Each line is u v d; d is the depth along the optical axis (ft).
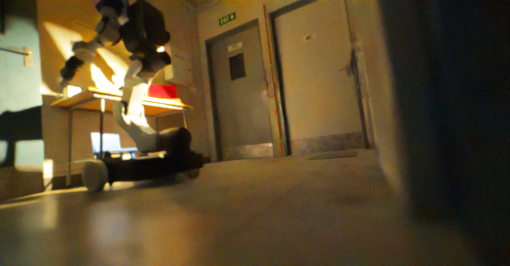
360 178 2.716
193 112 11.033
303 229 1.319
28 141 4.964
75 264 1.189
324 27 9.374
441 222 1.201
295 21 9.990
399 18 1.018
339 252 1.005
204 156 11.327
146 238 1.464
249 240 1.248
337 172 3.412
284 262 0.972
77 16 6.831
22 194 4.760
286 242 1.169
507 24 0.819
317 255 1.001
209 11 11.910
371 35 1.379
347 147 8.880
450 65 0.895
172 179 4.260
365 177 2.745
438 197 0.943
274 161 7.402
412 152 0.988
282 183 2.982
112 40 4.361
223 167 7.270
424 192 0.966
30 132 5.014
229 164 8.532
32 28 5.301
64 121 6.158
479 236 0.848
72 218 2.296
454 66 0.889
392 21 1.031
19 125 4.868
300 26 9.875
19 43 5.054
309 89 9.647
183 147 4.561
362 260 0.920
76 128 6.395
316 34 9.531
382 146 1.810
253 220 1.586
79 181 6.281
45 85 5.889
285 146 9.745
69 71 4.591
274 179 3.418
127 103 5.222
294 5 9.728
